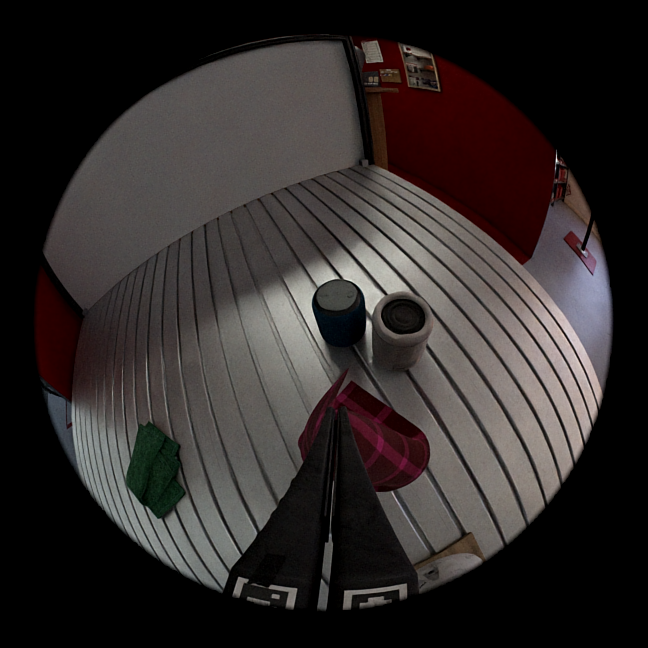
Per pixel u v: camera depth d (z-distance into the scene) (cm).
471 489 24.7
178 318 55.2
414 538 22.3
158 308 57.8
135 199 56.9
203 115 47.7
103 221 53.4
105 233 57.2
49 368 37.6
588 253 128.2
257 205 78.1
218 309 52.7
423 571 15.9
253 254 61.5
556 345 33.3
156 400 41.9
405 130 190.3
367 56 127.6
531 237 128.4
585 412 21.6
